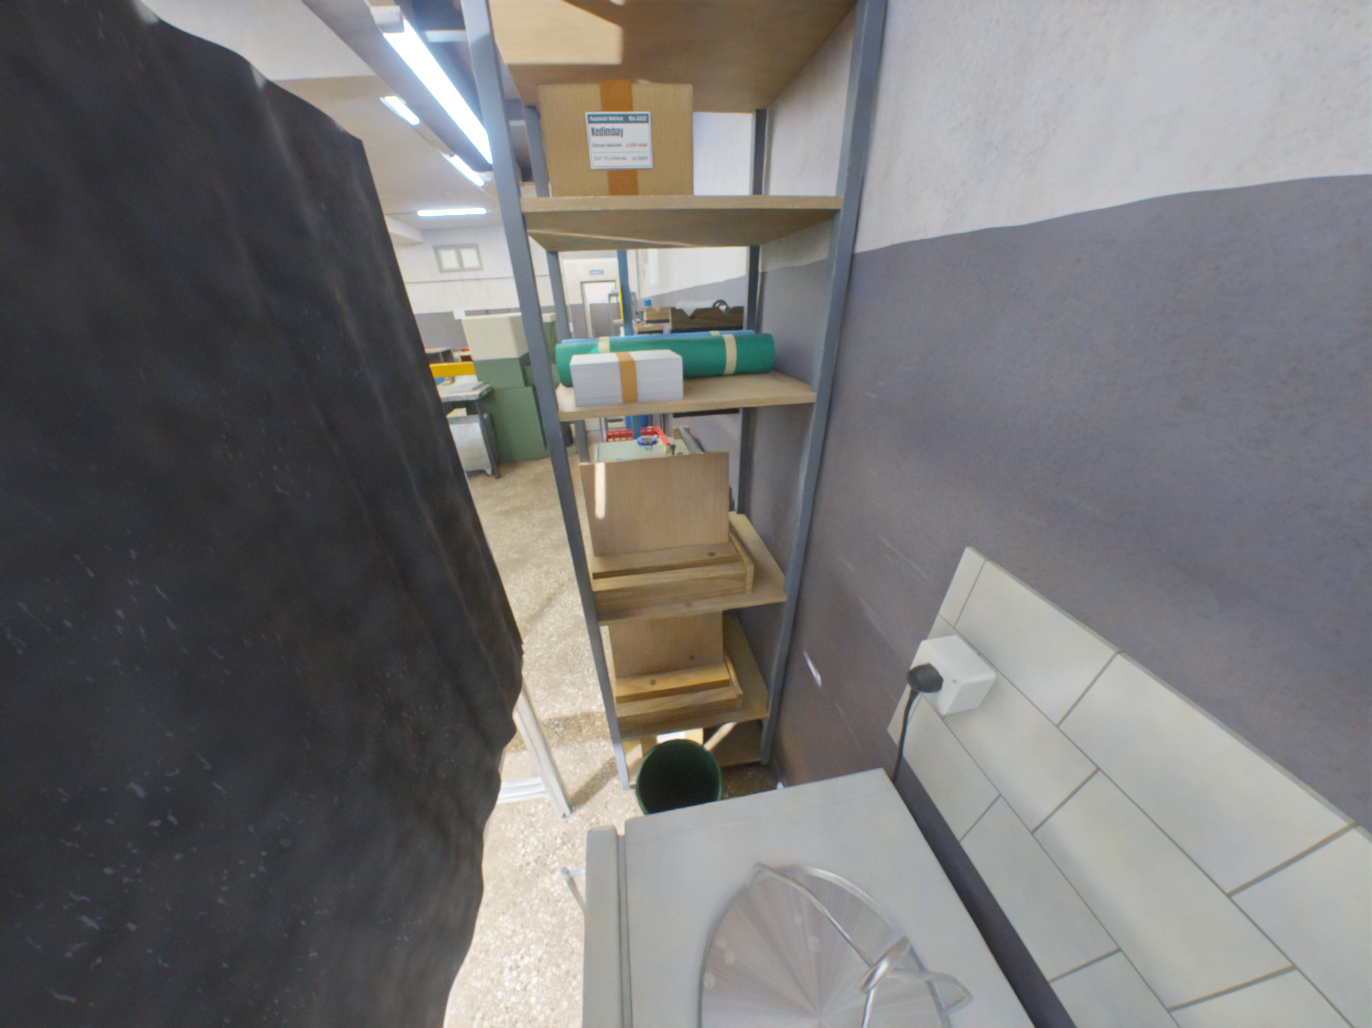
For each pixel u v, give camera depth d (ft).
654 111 1.894
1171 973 0.985
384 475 1.548
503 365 13.120
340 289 1.383
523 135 5.875
